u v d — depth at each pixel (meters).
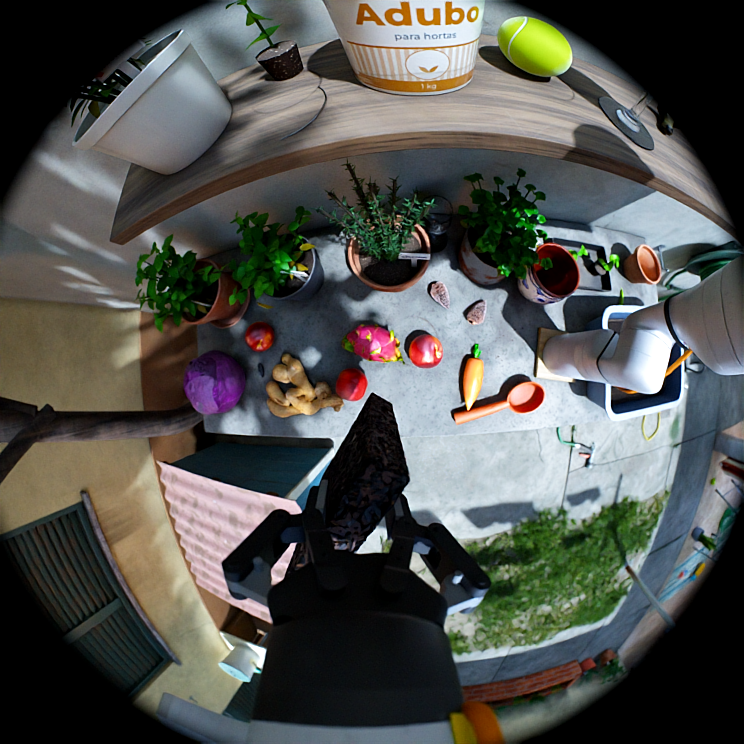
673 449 1.102
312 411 0.636
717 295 0.075
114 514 0.858
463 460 1.433
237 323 0.694
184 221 0.485
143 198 0.181
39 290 0.476
